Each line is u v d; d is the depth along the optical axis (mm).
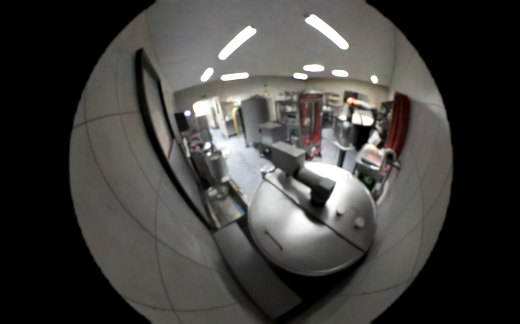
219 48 1390
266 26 870
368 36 410
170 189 614
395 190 545
